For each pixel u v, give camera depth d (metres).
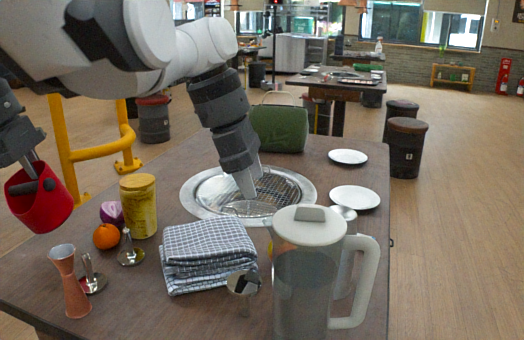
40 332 0.576
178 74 0.425
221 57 0.494
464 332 1.401
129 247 0.707
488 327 1.418
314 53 7.861
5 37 0.219
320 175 1.135
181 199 0.969
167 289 0.646
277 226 0.439
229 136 0.572
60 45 0.235
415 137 2.715
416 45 7.249
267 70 8.468
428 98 6.025
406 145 2.749
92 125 4.172
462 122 4.601
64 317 0.566
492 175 2.957
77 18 0.225
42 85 0.284
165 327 0.562
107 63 0.291
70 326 0.549
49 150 3.368
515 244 1.990
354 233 0.591
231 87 0.553
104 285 0.636
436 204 2.465
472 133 4.134
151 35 0.287
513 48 6.588
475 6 6.520
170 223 0.859
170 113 4.688
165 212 0.907
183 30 0.456
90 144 3.536
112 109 4.908
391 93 6.297
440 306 1.551
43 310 0.576
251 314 0.596
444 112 5.093
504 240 2.033
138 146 3.489
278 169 1.168
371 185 1.072
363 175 1.140
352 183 1.084
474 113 5.127
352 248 0.455
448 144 3.715
